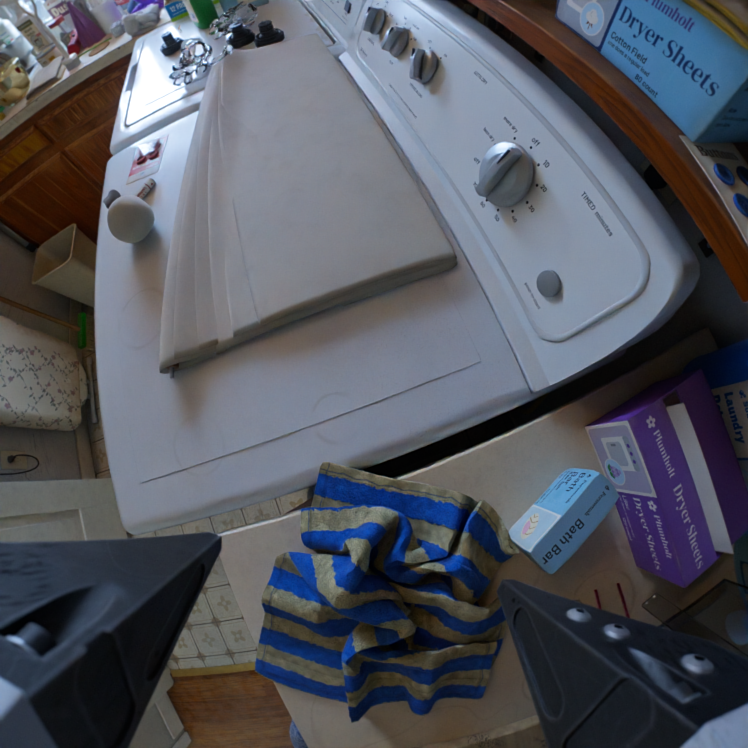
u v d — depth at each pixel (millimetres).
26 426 904
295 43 500
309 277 352
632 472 249
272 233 372
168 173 438
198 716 917
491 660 246
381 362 340
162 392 345
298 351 348
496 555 279
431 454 1189
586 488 239
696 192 131
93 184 1066
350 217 370
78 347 1295
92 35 677
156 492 317
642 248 202
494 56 255
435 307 352
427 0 296
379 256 354
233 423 332
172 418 337
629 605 257
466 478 308
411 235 358
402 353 341
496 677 250
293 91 447
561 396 809
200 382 345
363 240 360
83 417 1270
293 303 344
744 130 120
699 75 106
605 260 232
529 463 307
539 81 236
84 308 1449
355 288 345
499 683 247
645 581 262
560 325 286
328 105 430
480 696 239
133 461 327
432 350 341
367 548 249
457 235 365
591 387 663
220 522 1156
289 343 351
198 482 318
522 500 298
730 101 99
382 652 242
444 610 252
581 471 268
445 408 326
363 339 347
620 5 121
